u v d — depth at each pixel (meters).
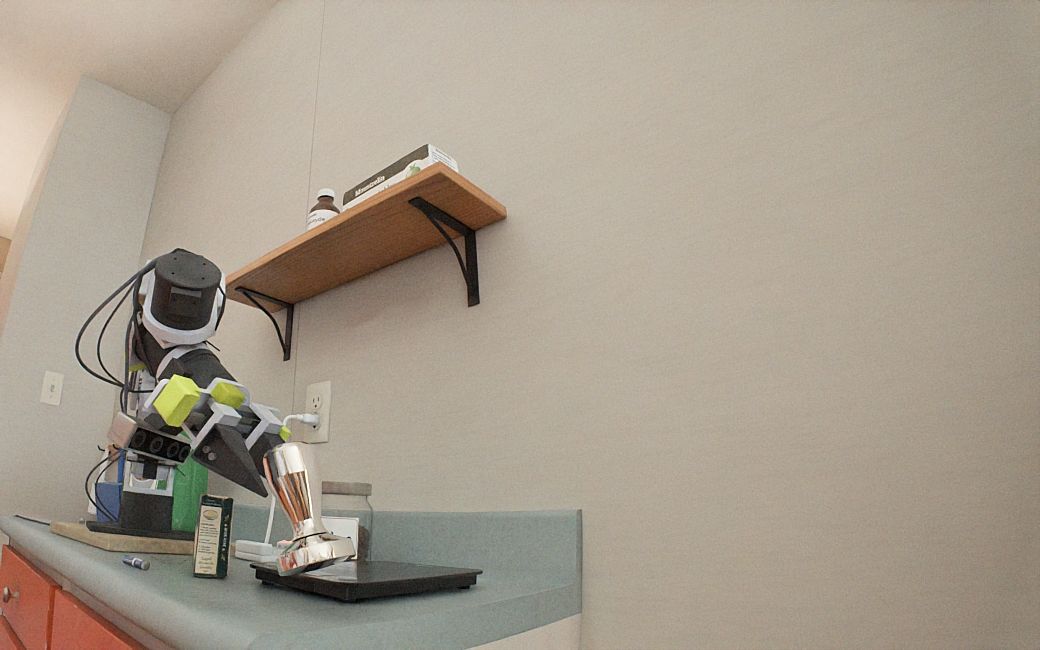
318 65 1.381
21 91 2.180
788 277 0.463
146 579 0.470
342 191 1.135
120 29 1.875
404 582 0.461
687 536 0.483
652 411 0.552
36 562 0.806
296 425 1.050
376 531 0.798
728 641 0.416
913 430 0.339
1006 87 0.299
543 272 0.713
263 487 0.396
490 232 0.803
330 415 0.981
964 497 0.292
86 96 2.094
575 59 0.744
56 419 1.767
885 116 0.397
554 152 0.742
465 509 0.711
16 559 0.854
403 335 0.892
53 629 0.607
